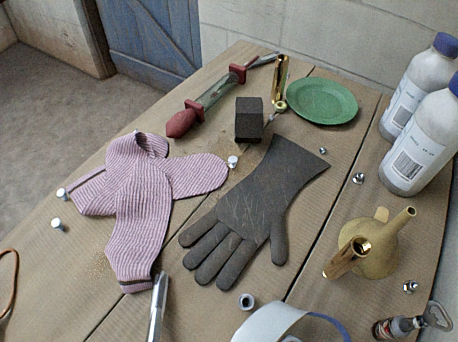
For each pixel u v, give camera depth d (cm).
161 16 134.3
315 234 40.2
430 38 62.9
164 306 32.4
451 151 33.2
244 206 41.6
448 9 54.8
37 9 179.0
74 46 184.2
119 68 194.6
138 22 147.6
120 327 31.8
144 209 41.0
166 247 38.9
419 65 39.3
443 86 37.9
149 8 135.2
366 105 58.6
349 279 35.9
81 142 157.8
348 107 55.9
